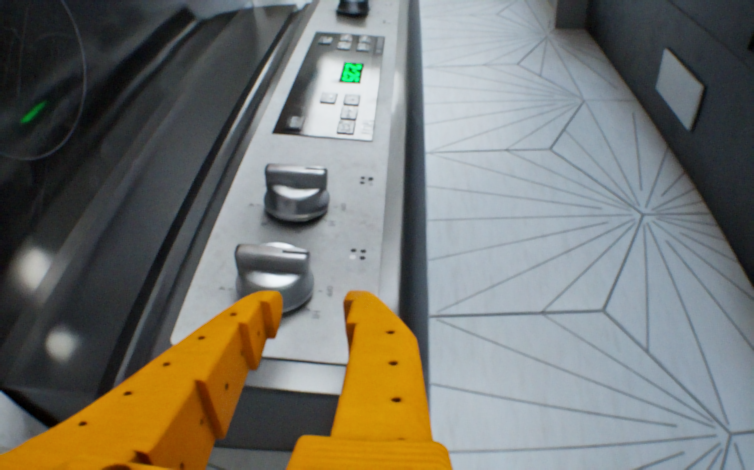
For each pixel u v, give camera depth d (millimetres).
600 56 741
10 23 302
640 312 394
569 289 419
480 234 476
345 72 531
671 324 382
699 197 487
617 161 541
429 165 562
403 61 572
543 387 357
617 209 485
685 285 408
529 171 540
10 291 311
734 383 337
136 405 79
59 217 367
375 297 114
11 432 298
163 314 296
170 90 549
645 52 589
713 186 460
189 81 601
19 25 310
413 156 444
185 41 580
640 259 435
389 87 517
